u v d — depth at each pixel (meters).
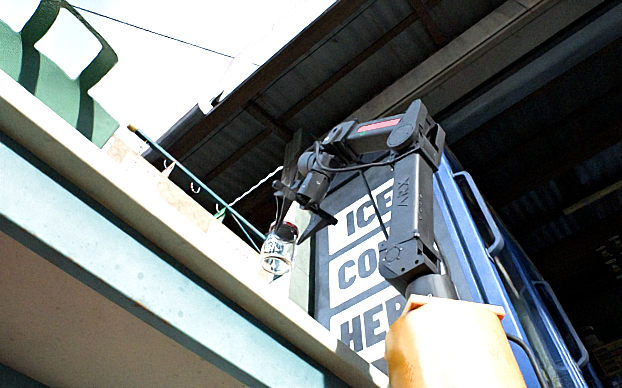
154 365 0.622
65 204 0.419
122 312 0.555
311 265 1.778
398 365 0.421
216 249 0.514
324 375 0.609
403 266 0.532
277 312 0.551
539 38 1.926
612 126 2.653
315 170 0.950
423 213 0.625
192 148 2.581
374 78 2.437
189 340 0.460
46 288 0.531
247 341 0.522
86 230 0.422
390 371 0.438
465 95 2.128
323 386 0.593
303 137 2.517
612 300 3.589
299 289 1.606
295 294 1.566
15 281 0.524
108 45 0.561
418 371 0.394
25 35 0.613
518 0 2.054
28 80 0.600
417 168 0.681
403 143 0.725
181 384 0.650
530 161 3.024
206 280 0.519
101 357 0.613
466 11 2.214
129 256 0.448
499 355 0.394
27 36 0.614
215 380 0.642
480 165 3.008
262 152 2.683
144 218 0.465
